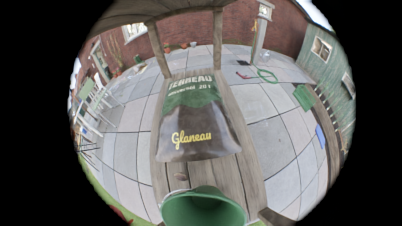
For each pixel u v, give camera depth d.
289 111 0.762
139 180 0.351
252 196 0.194
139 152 0.524
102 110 0.822
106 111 0.805
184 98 0.359
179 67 1.358
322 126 0.520
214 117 0.316
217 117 0.317
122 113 0.788
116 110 0.819
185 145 0.261
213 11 0.313
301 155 0.427
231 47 2.131
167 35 1.734
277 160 0.477
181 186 0.239
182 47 2.060
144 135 0.634
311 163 0.308
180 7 0.210
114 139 0.532
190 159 0.252
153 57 2.102
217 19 0.362
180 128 0.285
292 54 2.620
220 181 0.260
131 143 0.561
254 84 1.033
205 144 0.266
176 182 0.249
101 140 0.436
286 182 0.318
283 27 1.509
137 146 0.558
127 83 1.286
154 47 0.423
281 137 0.596
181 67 1.351
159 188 0.212
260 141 0.604
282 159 0.470
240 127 0.410
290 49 2.386
